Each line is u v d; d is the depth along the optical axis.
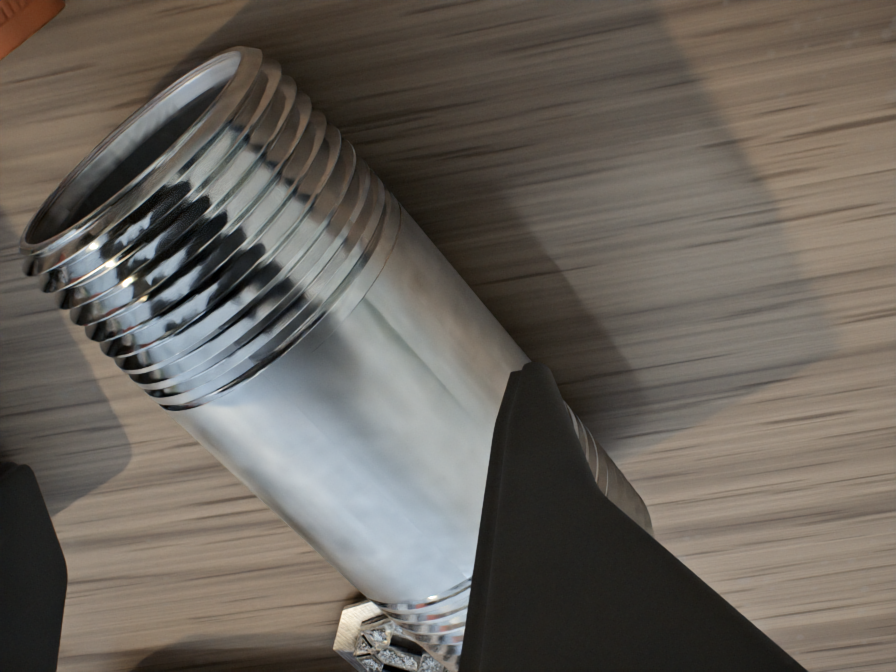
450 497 0.120
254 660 0.183
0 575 0.097
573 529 0.062
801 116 0.130
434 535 0.121
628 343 0.148
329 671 0.184
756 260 0.141
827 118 0.130
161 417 0.155
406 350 0.114
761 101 0.129
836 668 0.182
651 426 0.155
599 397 0.153
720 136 0.131
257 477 0.120
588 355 0.149
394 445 0.116
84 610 0.177
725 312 0.145
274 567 0.171
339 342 0.111
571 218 0.138
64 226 0.121
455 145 0.132
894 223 0.138
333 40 0.126
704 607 0.051
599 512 0.063
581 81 0.128
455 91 0.129
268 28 0.125
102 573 0.172
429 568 0.124
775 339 0.147
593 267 0.141
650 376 0.151
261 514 0.165
